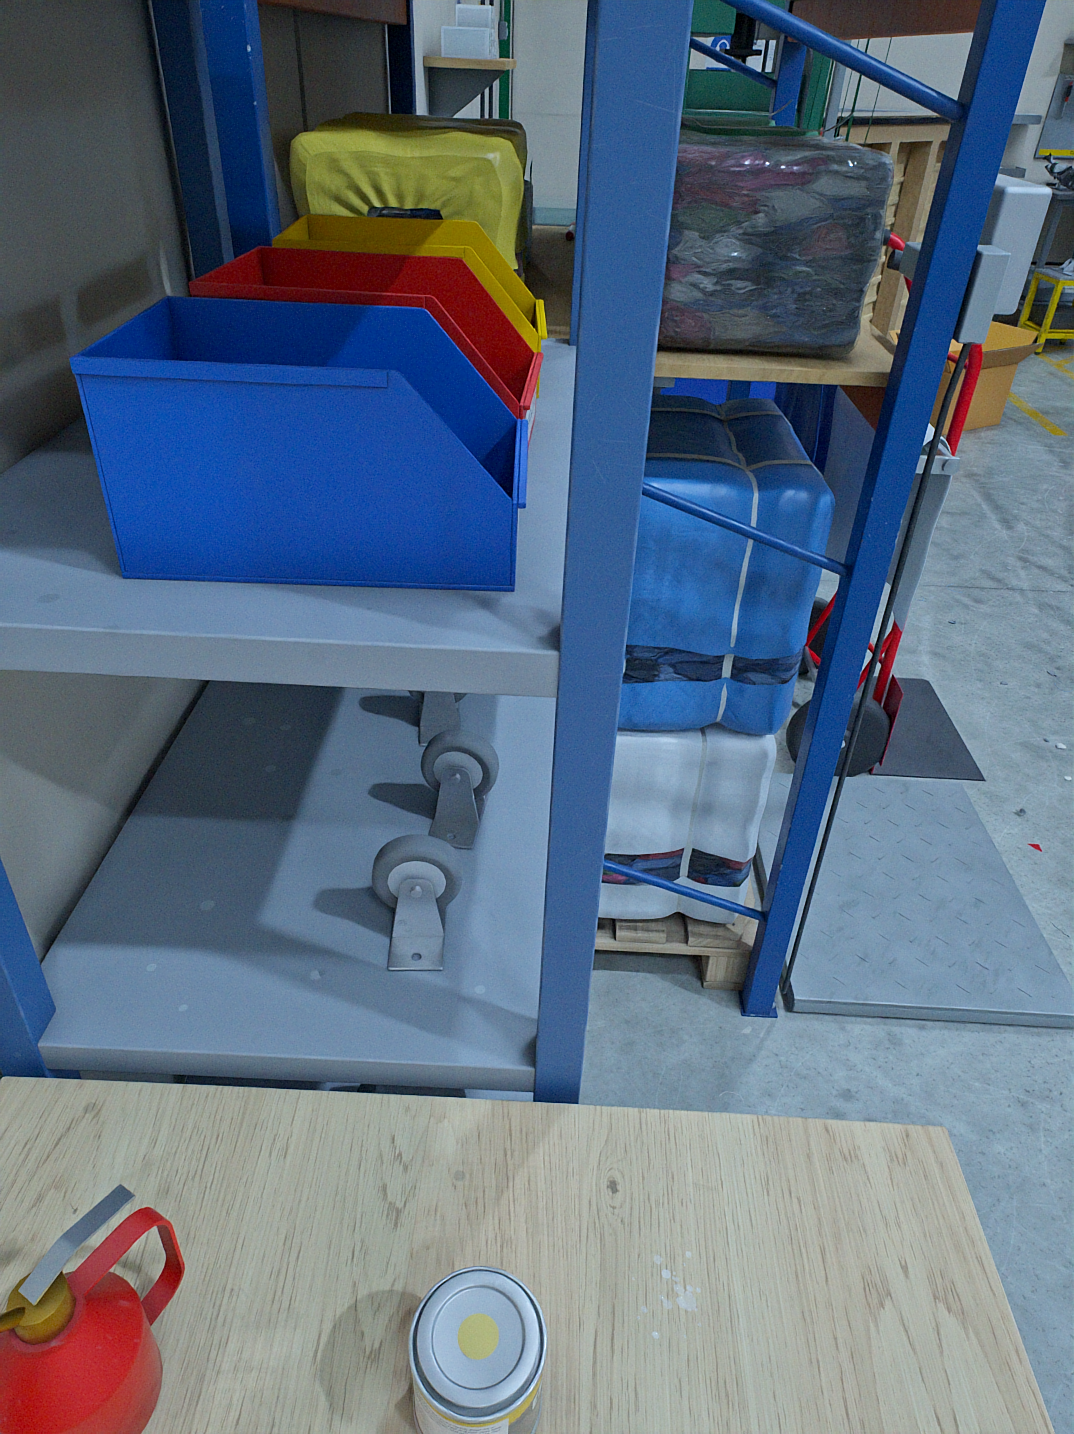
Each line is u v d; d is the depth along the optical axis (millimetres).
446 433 515
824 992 1882
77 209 807
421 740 1046
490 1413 495
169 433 516
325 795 967
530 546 623
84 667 529
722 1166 679
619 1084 1753
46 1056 726
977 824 2322
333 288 792
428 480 530
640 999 1912
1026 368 6140
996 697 2893
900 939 2005
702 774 1690
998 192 1153
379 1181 661
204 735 1044
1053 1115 1738
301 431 515
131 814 934
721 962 1894
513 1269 617
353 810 950
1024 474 4518
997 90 1032
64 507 646
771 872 1725
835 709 1477
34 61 736
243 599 549
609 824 1740
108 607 535
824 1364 580
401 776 997
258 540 550
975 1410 564
